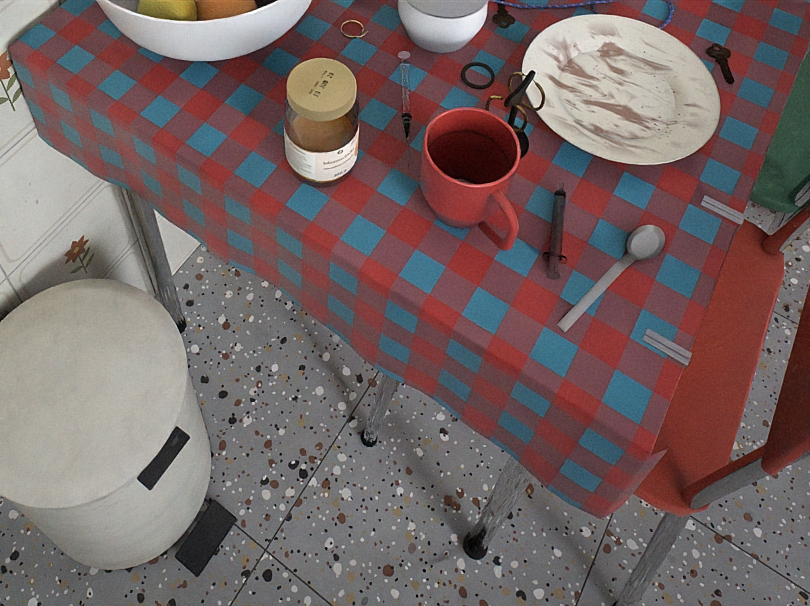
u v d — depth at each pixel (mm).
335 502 1252
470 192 659
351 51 874
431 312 678
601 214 738
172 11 805
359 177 767
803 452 661
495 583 1180
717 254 711
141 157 844
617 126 797
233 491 1264
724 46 875
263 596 1172
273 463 1290
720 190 754
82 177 1128
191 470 1126
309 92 694
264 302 1470
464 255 712
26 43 886
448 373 724
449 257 711
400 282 696
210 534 1200
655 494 854
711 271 700
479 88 835
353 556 1204
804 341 753
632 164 774
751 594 1168
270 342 1421
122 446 949
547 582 1180
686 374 937
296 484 1270
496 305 681
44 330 1035
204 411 1344
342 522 1234
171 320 1064
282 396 1359
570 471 686
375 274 701
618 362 649
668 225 730
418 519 1236
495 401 700
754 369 941
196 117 816
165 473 1026
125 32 800
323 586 1179
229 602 1167
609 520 1233
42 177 1052
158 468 949
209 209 813
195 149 790
